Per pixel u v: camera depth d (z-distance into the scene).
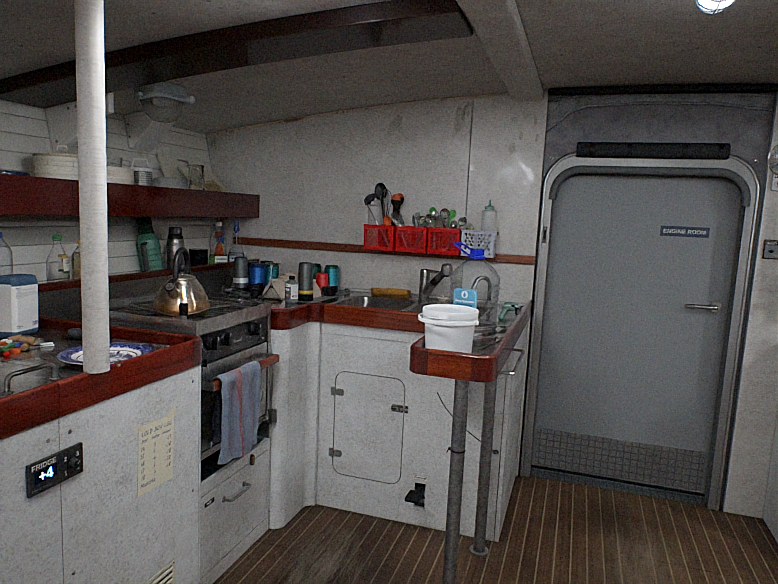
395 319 2.563
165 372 1.714
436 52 2.303
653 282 3.012
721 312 2.932
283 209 3.490
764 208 2.734
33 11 1.706
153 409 1.684
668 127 2.843
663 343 3.030
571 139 2.984
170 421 1.760
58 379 1.510
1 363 1.628
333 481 2.783
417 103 3.174
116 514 1.579
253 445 2.442
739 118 2.749
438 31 1.879
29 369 1.437
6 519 1.264
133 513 1.642
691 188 2.910
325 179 3.387
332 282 3.290
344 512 2.760
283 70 2.470
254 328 2.293
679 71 2.540
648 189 2.969
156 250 2.912
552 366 3.216
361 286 3.394
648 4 1.777
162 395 1.716
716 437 2.912
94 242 1.404
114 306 2.213
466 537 2.594
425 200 3.221
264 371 2.440
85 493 1.469
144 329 1.955
